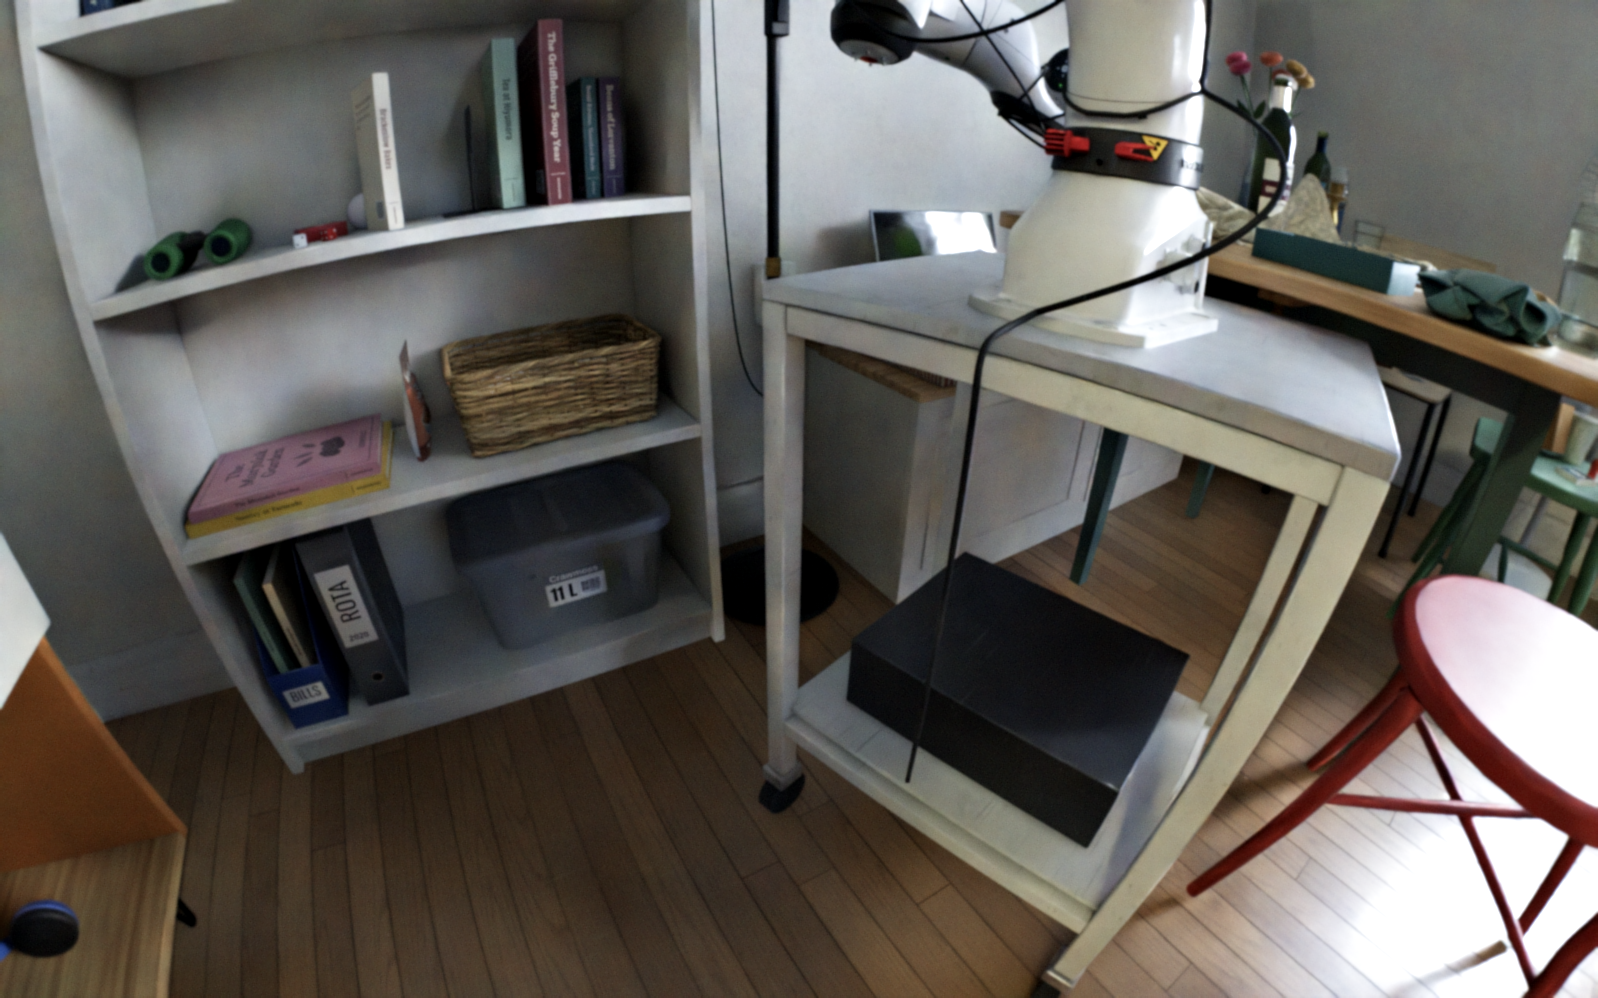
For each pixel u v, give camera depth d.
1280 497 1.641
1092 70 0.387
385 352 0.913
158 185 0.621
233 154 0.666
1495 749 0.332
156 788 0.740
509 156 0.733
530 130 0.789
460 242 0.905
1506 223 1.185
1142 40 0.351
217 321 0.748
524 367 0.817
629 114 0.929
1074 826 0.557
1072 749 0.555
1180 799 0.391
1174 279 0.390
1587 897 0.468
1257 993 0.537
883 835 0.810
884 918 0.700
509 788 0.860
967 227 1.288
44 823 0.429
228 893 0.623
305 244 0.624
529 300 1.004
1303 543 1.417
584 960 0.640
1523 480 0.520
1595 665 0.380
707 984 0.624
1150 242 0.374
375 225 0.701
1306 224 0.746
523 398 0.843
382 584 0.951
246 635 0.779
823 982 0.628
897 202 1.296
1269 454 0.292
